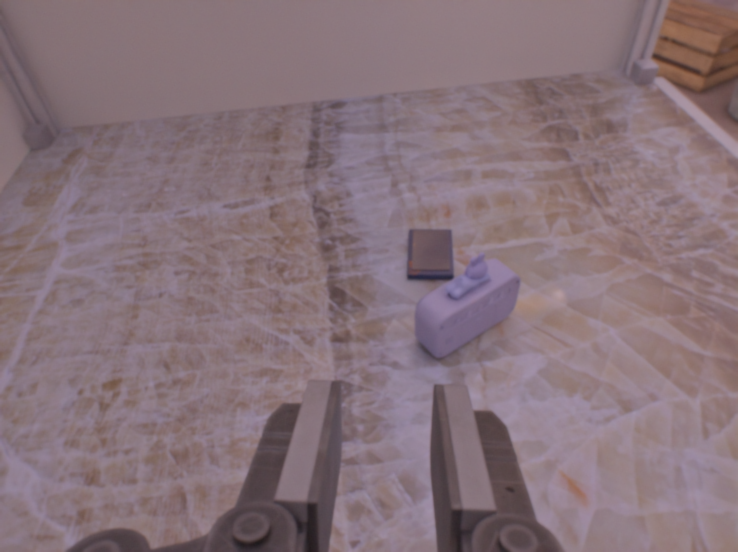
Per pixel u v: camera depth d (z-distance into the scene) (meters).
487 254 0.762
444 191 0.878
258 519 0.072
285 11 1.010
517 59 1.113
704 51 2.672
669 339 0.634
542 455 0.543
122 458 0.574
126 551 0.069
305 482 0.082
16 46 1.005
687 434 0.547
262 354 0.662
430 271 0.728
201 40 1.034
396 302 0.708
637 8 1.056
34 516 0.536
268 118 1.104
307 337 0.676
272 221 0.854
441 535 0.090
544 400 0.588
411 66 1.105
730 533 0.478
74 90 1.082
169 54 1.048
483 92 1.117
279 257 0.790
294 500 0.079
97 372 0.661
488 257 0.757
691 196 0.822
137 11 0.989
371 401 0.603
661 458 0.531
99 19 0.993
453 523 0.078
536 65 1.126
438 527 0.095
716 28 2.350
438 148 0.973
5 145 1.002
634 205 0.816
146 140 1.074
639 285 0.698
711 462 0.525
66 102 1.099
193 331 0.698
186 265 0.792
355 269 0.760
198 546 0.076
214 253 0.807
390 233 0.811
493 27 1.063
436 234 0.779
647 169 0.880
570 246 0.761
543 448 0.548
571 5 1.046
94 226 0.879
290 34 1.040
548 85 1.118
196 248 0.819
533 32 1.077
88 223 0.886
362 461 0.552
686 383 0.590
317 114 1.101
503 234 0.790
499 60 1.112
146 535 0.514
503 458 0.094
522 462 0.539
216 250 0.812
